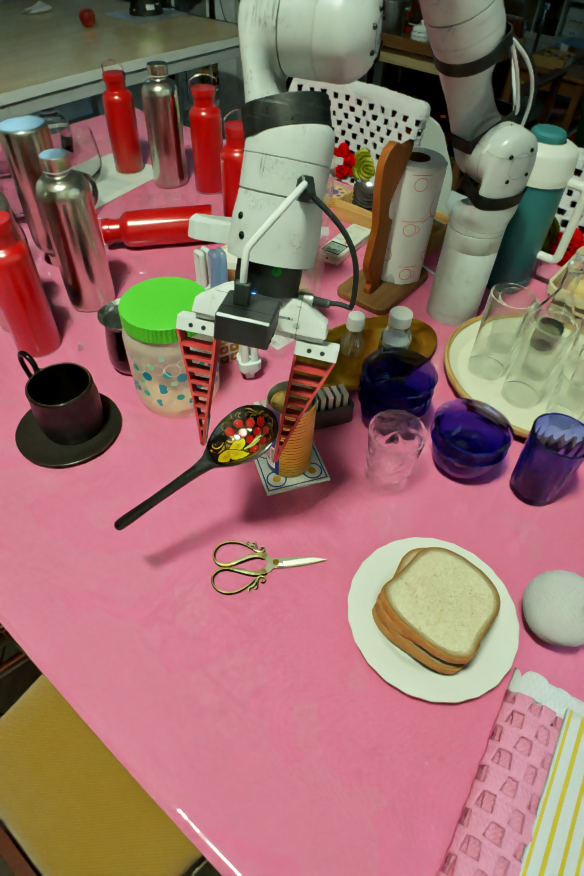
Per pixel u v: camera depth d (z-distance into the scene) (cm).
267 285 43.6
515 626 57.9
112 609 59.5
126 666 55.1
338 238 111.3
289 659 56.9
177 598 61.0
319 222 42.8
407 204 90.3
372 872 44.4
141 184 131.1
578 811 46.3
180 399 75.5
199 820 45.7
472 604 54.8
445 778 49.7
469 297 91.5
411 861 45.2
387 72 281.9
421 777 49.7
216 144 120.2
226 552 65.1
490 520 69.2
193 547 65.4
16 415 78.9
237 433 55.8
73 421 71.1
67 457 73.1
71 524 66.9
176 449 75.5
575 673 56.5
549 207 91.2
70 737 76.9
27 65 180.1
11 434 76.4
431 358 90.2
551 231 113.2
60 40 204.5
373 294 99.7
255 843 45.0
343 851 45.4
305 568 64.0
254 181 40.1
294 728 52.3
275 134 38.2
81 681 53.2
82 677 53.5
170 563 63.9
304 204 40.7
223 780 48.4
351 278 103.1
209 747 50.4
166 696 53.4
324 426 78.7
